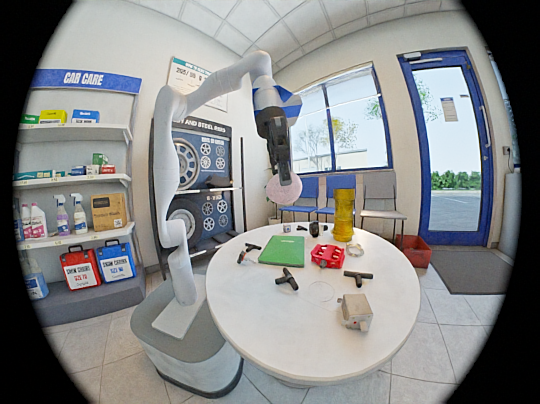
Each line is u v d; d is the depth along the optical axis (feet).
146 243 2.910
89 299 0.831
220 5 2.713
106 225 1.607
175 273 1.205
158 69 2.790
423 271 1.842
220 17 3.232
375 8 2.001
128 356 0.669
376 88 3.700
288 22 3.723
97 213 1.446
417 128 2.810
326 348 0.380
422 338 0.651
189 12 2.604
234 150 5.694
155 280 2.666
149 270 2.852
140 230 2.798
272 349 0.419
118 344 0.725
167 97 0.862
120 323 1.079
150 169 2.468
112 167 1.766
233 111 5.561
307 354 0.374
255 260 1.272
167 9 2.095
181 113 1.086
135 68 2.170
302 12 3.177
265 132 0.874
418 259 2.075
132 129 2.432
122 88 1.927
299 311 0.632
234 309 0.665
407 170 3.211
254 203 6.697
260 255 1.299
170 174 1.087
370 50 3.297
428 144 2.571
